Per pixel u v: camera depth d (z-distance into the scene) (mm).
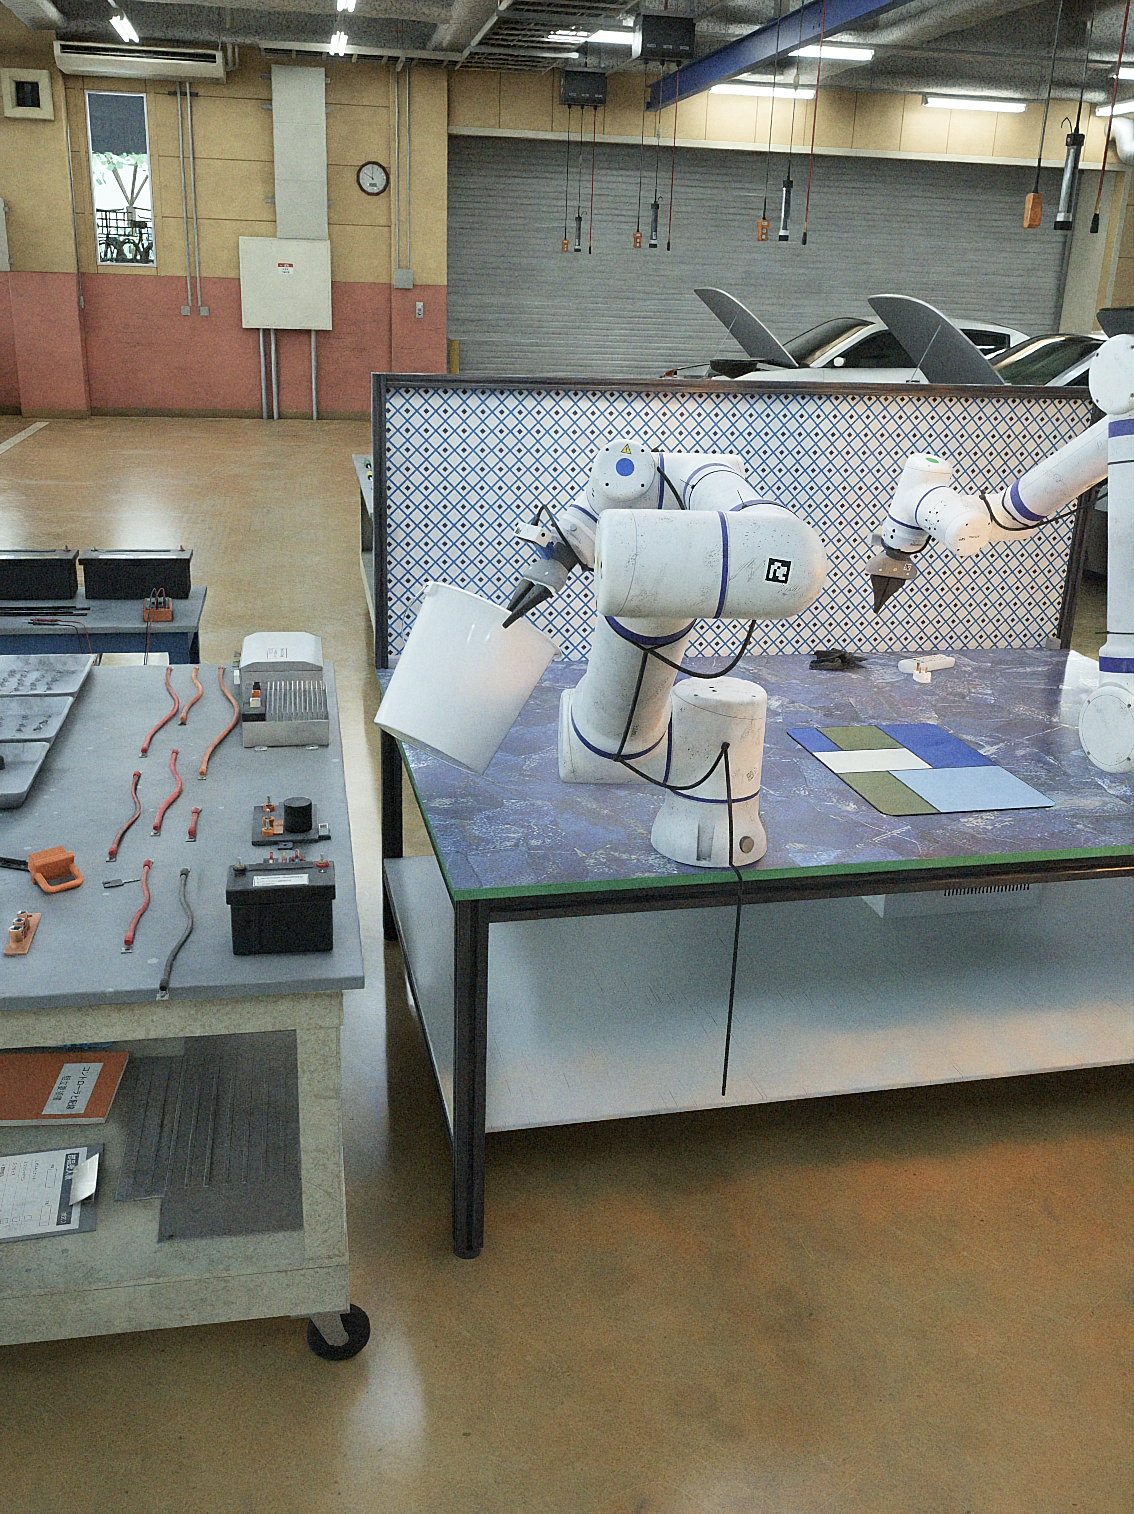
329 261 14713
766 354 14097
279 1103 2416
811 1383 2156
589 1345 2216
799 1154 2722
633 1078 2535
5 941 1919
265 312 14756
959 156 15894
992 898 3266
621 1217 2521
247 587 7337
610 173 16272
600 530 1660
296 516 9476
